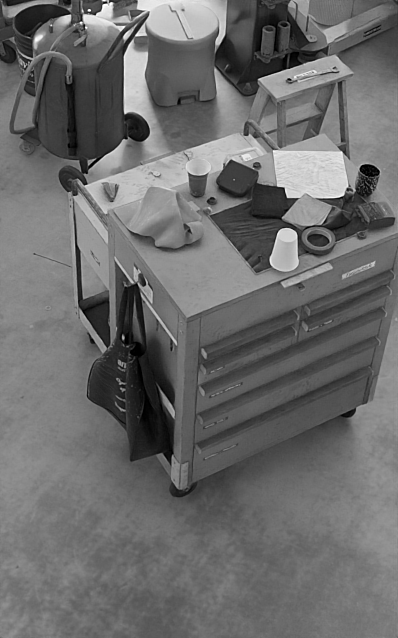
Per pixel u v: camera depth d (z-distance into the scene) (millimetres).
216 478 4502
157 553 4280
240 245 3814
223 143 4589
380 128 5892
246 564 4263
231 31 6046
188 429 4043
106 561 4249
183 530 4347
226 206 3934
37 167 5605
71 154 5357
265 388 4096
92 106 5228
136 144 5738
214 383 3908
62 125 5304
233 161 4001
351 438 4647
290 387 4203
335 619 4130
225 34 6111
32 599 4136
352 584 4224
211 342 3766
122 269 3971
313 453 4594
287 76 4712
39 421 4643
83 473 4493
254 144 4595
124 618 4103
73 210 4403
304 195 3940
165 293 3695
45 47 5103
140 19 4904
